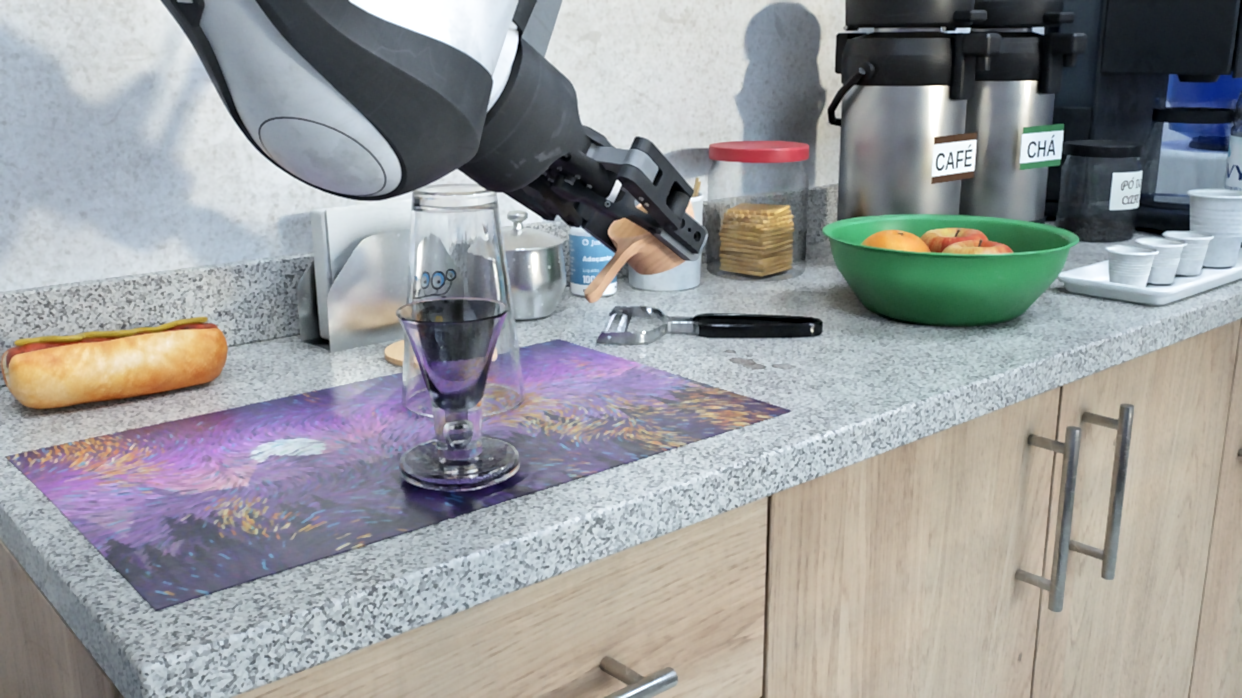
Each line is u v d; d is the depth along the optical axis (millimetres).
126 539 591
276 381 870
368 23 377
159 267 936
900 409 796
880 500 854
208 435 748
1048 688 1107
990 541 975
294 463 697
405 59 386
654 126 1257
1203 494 1268
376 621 542
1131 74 1557
